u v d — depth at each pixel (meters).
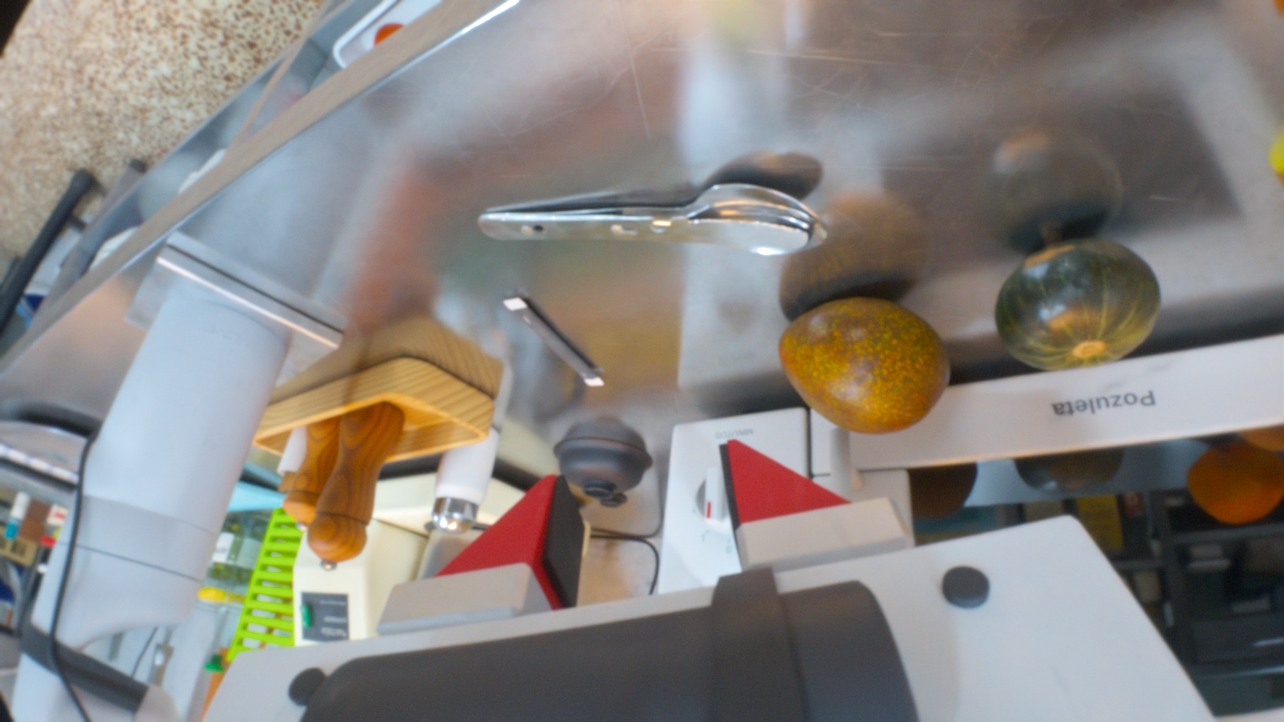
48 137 1.347
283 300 0.414
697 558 0.430
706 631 0.068
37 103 1.242
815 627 0.065
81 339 0.499
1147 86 0.217
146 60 1.156
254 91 0.882
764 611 0.067
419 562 0.737
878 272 0.334
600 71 0.242
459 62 0.242
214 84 1.214
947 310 0.358
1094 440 0.342
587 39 0.230
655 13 0.218
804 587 0.087
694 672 0.063
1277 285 0.302
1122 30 0.200
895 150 0.262
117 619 0.314
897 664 0.059
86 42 1.103
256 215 0.335
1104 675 0.066
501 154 0.285
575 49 0.234
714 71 0.238
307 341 0.437
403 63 0.246
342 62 0.787
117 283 0.411
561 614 0.092
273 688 0.090
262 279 0.393
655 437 0.566
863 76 0.233
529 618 0.093
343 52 0.784
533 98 0.256
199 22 1.080
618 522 0.841
